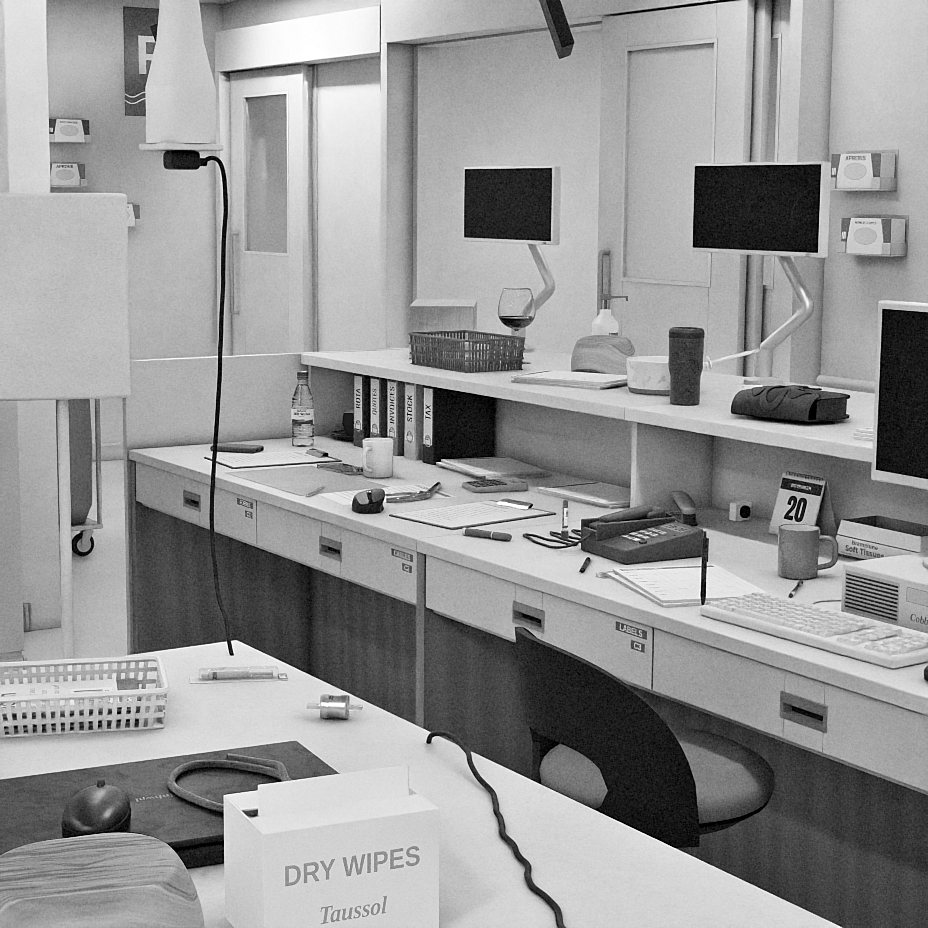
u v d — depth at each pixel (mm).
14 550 5501
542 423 4810
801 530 3499
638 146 7112
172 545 5211
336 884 1488
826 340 6489
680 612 3166
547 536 3863
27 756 2005
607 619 3299
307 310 9644
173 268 10414
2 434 5435
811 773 3687
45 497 6274
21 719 2072
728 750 3045
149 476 5035
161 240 10352
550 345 10197
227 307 10346
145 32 10137
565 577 3449
